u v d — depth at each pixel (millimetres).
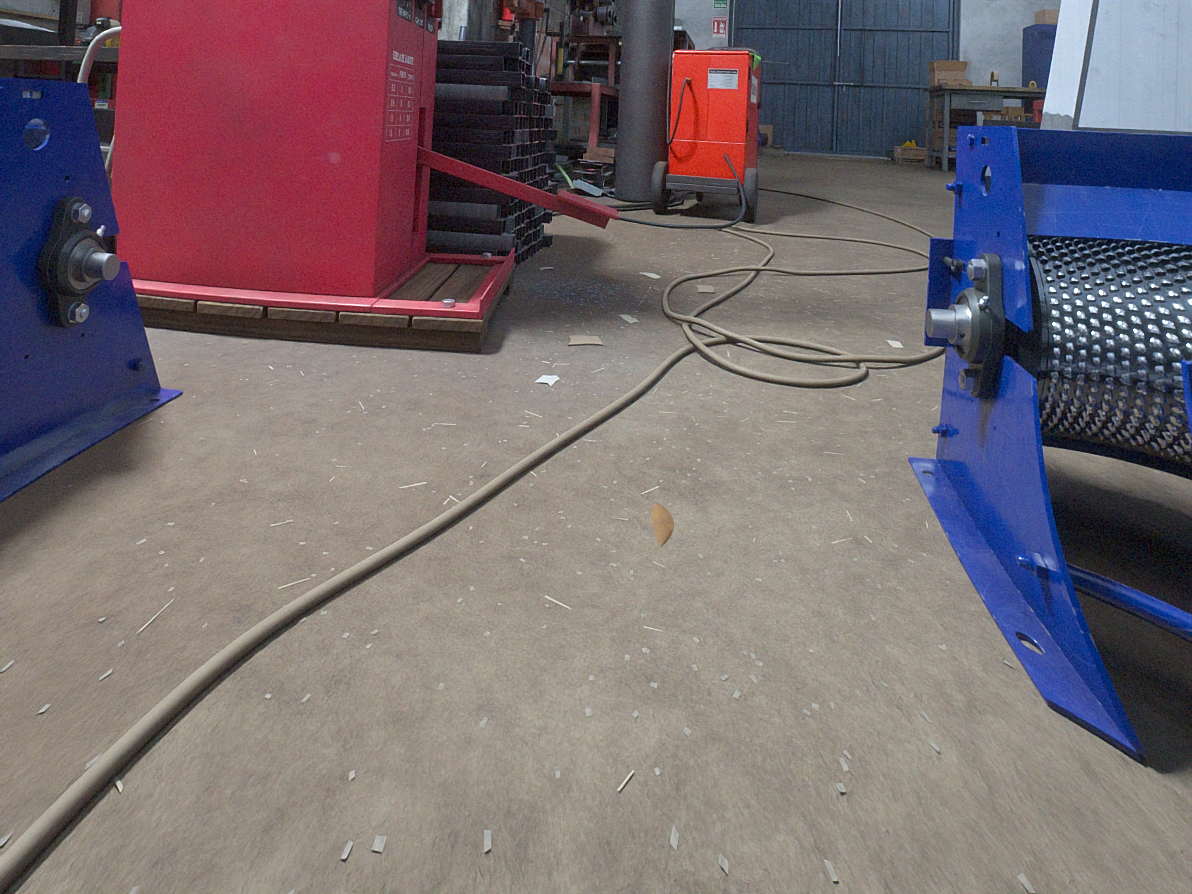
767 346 1075
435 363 972
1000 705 435
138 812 370
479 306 1020
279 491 612
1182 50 2027
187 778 375
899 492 656
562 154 3674
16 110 598
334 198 1070
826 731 397
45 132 682
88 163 688
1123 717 442
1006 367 555
